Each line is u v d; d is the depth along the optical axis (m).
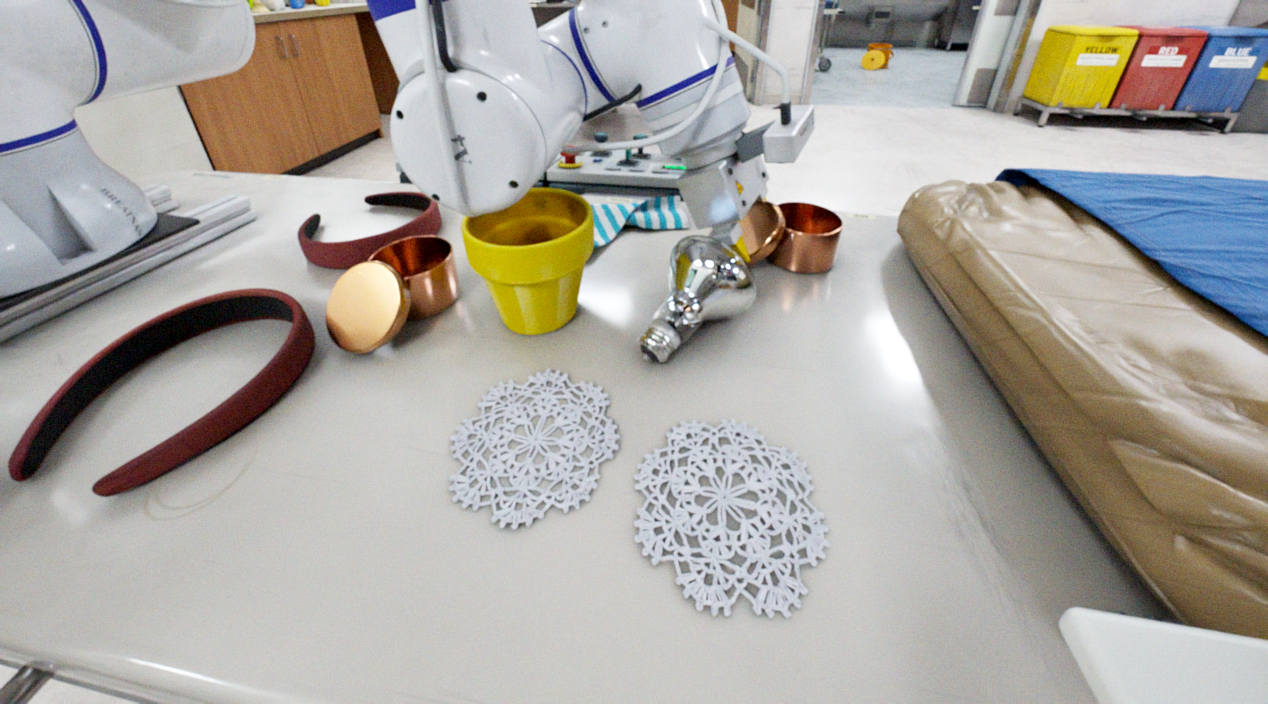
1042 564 0.230
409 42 0.269
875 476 0.271
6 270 0.368
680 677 0.195
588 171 0.668
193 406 0.320
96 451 0.290
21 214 0.381
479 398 0.324
